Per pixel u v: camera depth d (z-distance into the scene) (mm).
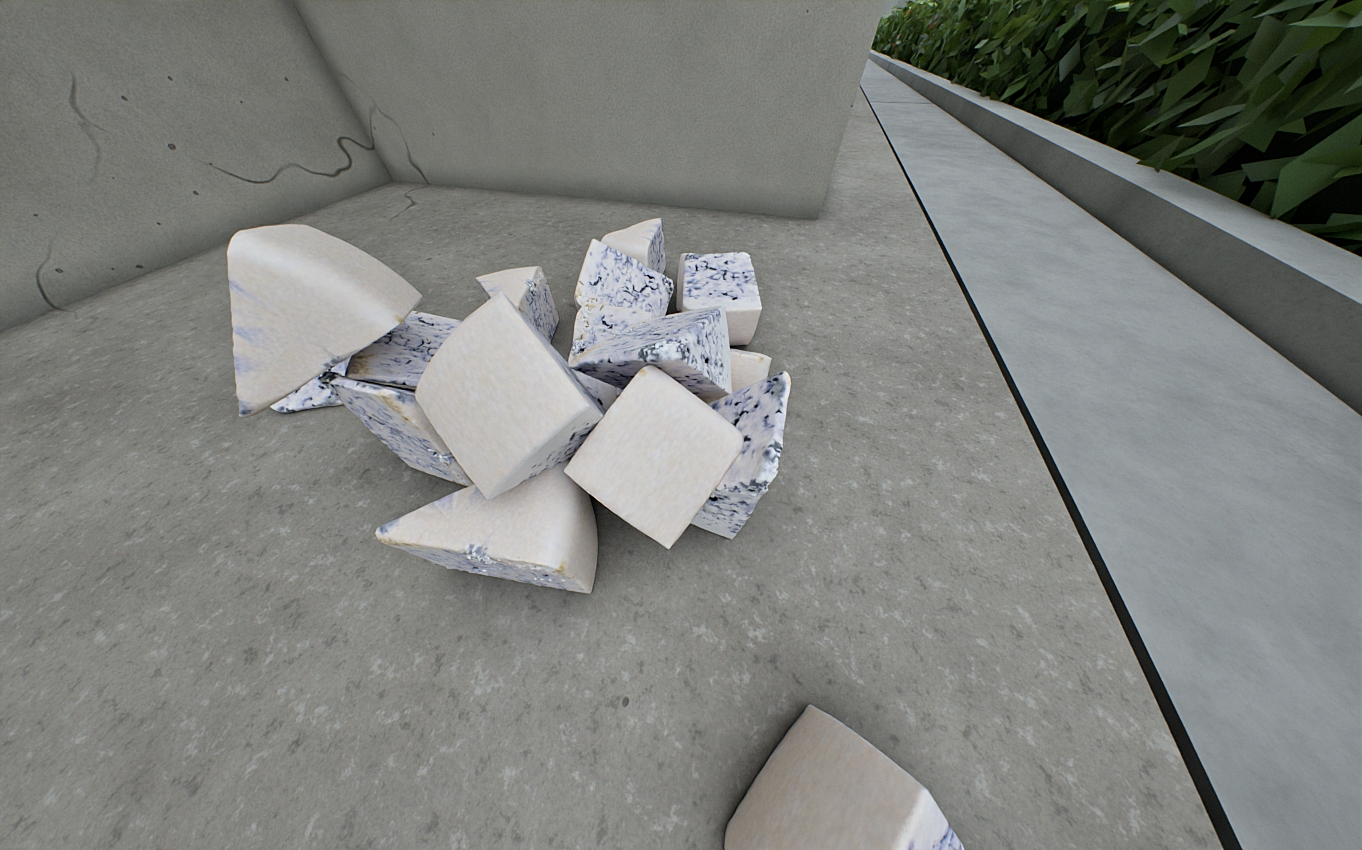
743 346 328
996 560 193
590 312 271
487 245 501
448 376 127
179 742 143
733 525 184
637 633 172
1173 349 322
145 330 368
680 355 146
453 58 531
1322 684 155
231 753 141
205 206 506
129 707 151
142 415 279
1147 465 237
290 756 141
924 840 91
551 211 593
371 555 199
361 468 241
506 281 286
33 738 142
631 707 153
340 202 661
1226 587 184
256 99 529
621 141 548
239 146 525
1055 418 267
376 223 575
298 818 129
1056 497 218
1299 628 170
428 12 495
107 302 414
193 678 159
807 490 225
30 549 201
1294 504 215
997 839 125
